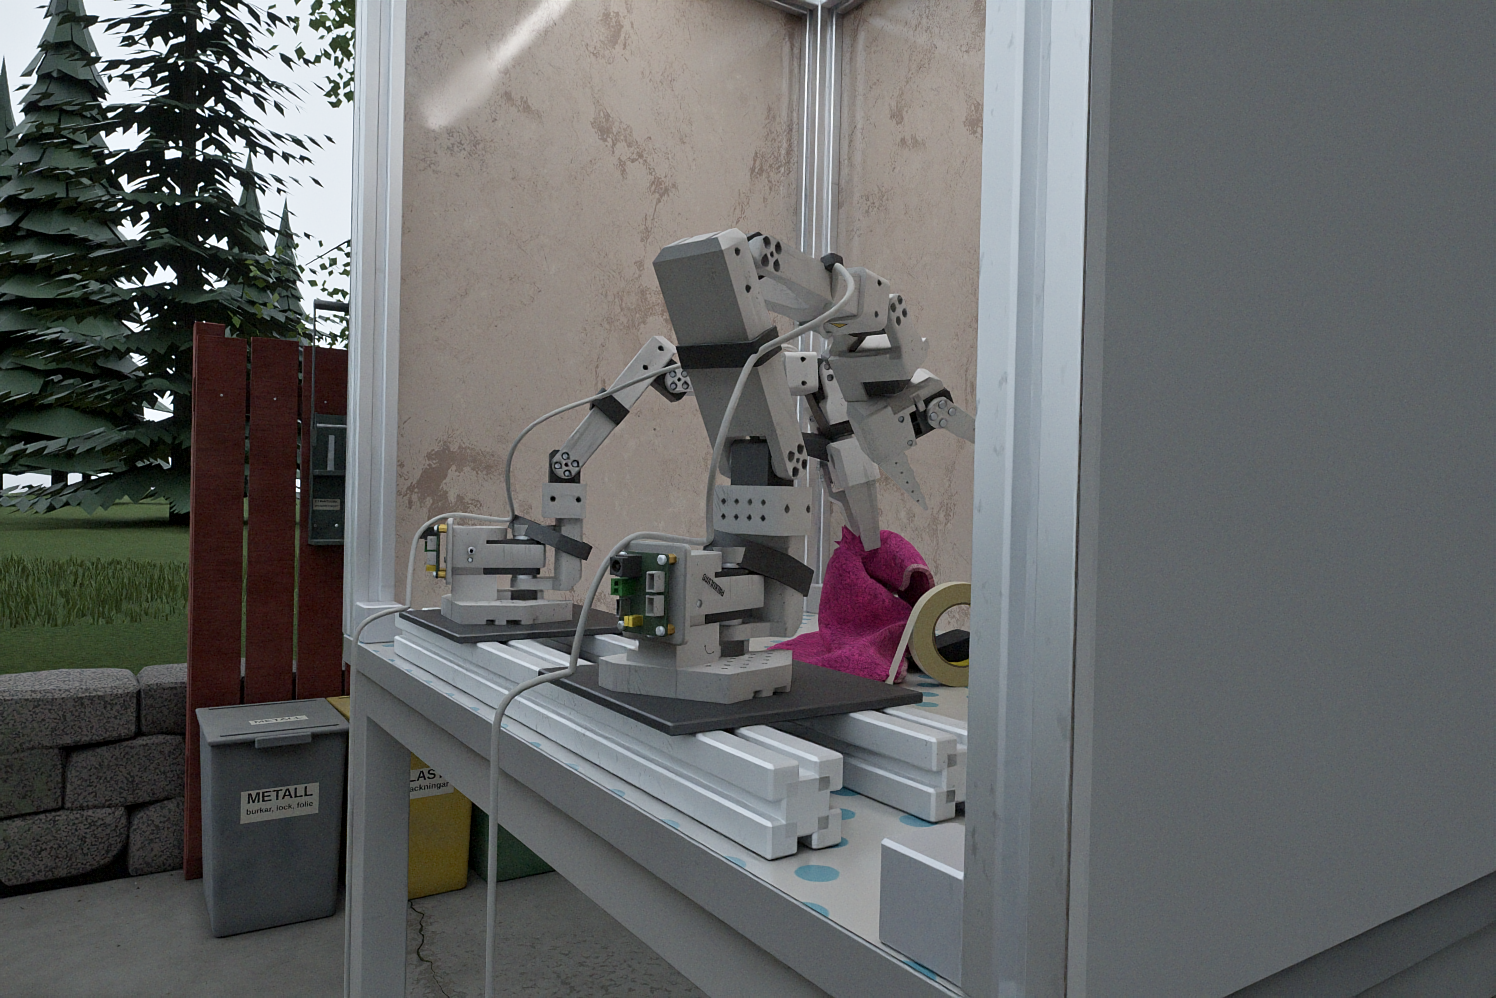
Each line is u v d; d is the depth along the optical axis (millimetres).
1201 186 293
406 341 1046
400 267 1003
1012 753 298
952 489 1134
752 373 547
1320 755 338
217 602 2645
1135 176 275
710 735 462
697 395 580
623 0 1177
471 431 1086
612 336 1178
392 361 1000
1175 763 292
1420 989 421
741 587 551
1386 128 355
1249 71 306
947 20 1152
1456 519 394
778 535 562
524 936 2379
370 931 985
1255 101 308
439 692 748
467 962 2241
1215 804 304
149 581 5617
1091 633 270
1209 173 295
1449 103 383
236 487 2665
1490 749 417
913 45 1199
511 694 501
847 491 865
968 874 305
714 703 504
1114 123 270
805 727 549
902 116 1213
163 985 2107
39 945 2273
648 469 1209
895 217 1221
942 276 1153
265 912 2376
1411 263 368
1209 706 301
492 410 1099
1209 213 295
